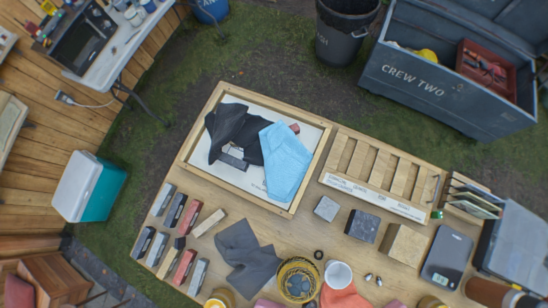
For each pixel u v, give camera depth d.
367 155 0.680
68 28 0.834
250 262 0.617
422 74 1.159
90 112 1.515
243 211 0.688
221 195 0.706
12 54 0.809
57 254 1.526
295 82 1.720
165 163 1.675
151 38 1.751
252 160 0.687
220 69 1.822
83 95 1.395
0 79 0.797
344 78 1.688
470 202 0.568
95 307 1.466
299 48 1.793
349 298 0.576
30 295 1.020
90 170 1.328
